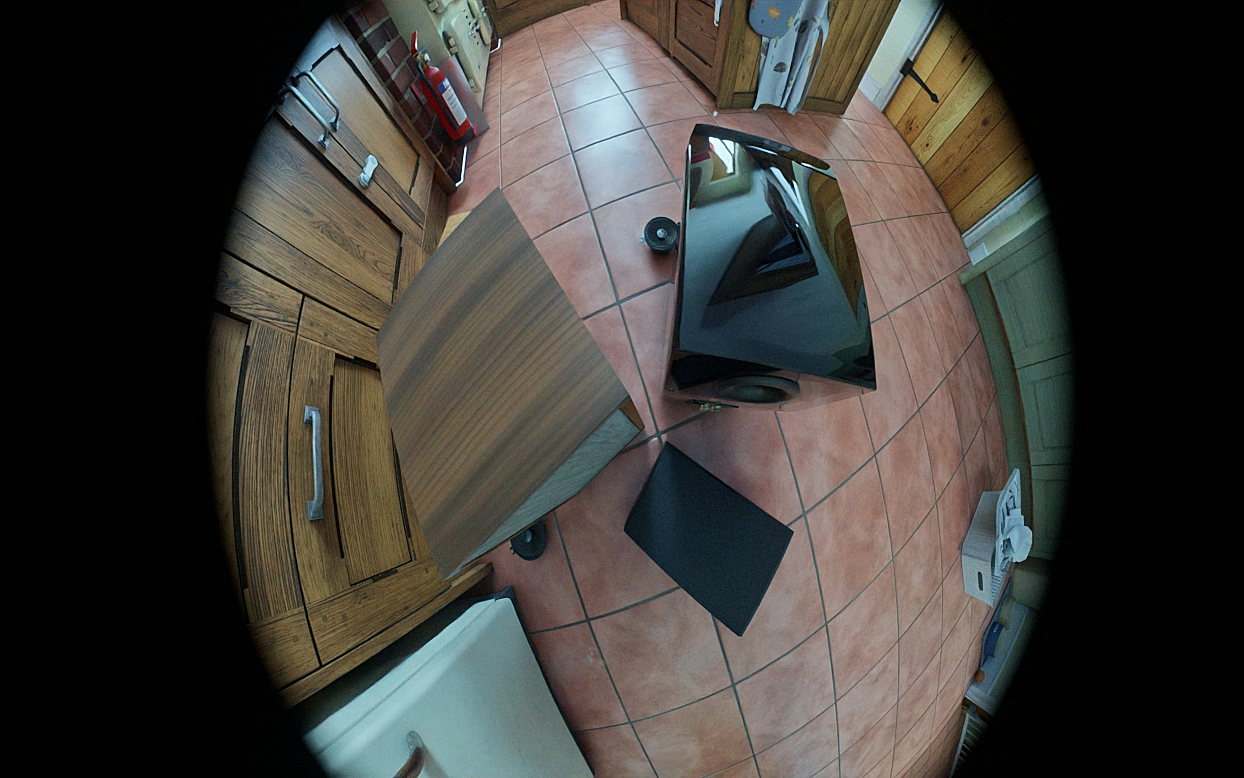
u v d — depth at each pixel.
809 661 0.425
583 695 0.443
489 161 0.728
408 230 0.438
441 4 0.281
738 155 0.199
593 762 0.400
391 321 0.187
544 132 0.732
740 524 0.361
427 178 0.523
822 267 0.175
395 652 0.222
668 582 0.487
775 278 0.175
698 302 0.174
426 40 0.340
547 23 1.061
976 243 0.526
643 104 0.732
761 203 0.187
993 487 0.414
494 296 0.180
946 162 0.527
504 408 0.165
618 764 0.398
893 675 0.369
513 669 0.324
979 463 0.444
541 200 0.664
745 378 0.201
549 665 0.459
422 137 0.492
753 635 0.453
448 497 0.156
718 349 0.168
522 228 0.190
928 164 0.645
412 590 0.270
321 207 0.179
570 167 0.682
